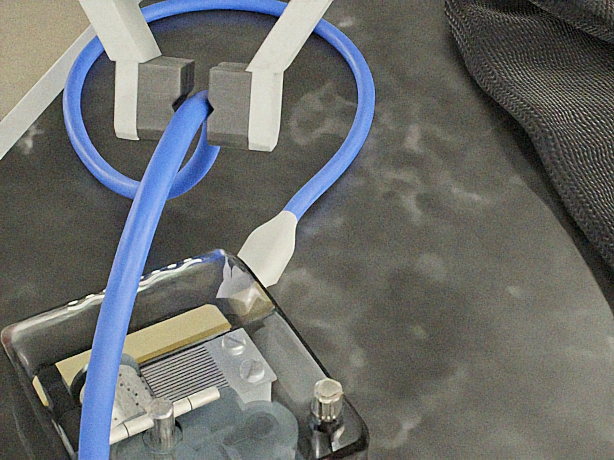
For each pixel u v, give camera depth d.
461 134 0.411
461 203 0.385
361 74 0.423
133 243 0.229
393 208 0.382
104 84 0.421
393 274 0.361
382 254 0.367
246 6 0.455
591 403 0.329
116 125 0.262
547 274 0.364
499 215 0.382
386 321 0.347
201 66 0.432
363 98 0.413
